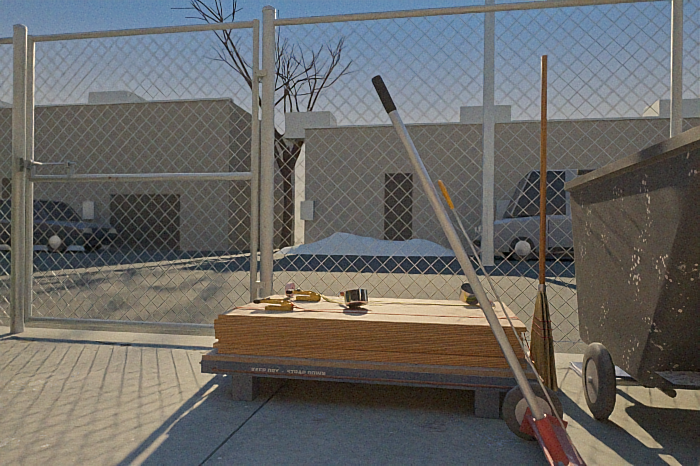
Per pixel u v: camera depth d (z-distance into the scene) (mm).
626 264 1567
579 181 1971
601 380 1610
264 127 2765
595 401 1667
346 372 1763
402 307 2123
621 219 1592
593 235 1886
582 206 2011
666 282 1303
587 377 1723
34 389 1949
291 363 1800
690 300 1282
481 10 2583
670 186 1249
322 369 1778
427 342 1749
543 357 1988
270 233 2774
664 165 1277
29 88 3046
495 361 1710
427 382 1680
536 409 1173
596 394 1662
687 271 1242
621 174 1574
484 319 1833
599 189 1793
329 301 2270
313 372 1784
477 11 2591
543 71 2104
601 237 1795
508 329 1699
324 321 1816
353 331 1789
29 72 3045
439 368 1709
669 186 1255
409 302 2248
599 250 1824
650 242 1382
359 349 1802
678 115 2411
